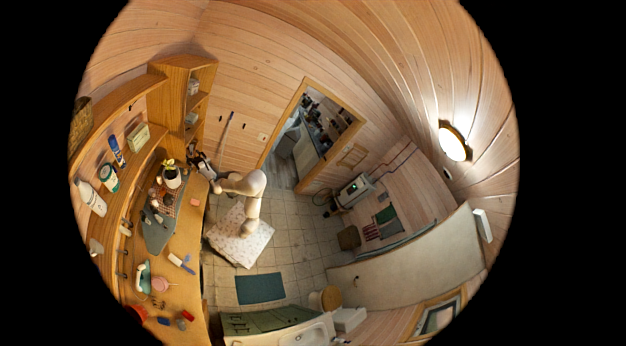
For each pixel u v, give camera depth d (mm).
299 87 1208
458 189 577
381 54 441
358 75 1169
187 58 570
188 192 842
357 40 476
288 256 1683
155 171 719
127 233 235
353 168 2467
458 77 105
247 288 1040
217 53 799
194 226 702
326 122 3602
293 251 1786
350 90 1311
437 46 103
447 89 198
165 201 569
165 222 519
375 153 2255
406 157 1904
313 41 885
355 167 2456
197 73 829
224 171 1916
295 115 6105
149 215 453
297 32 807
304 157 3035
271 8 502
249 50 865
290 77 1132
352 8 228
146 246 306
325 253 1996
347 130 1858
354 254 2216
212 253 1173
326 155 2159
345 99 1385
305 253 1845
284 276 1398
